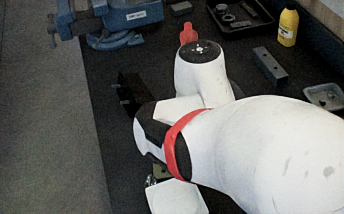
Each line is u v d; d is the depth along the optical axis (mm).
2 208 1967
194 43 600
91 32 1334
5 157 2228
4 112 2527
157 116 533
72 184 2034
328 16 1101
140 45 1310
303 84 1079
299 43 1224
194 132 380
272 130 258
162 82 1150
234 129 304
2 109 2552
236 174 279
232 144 294
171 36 1332
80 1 3601
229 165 292
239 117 311
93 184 2020
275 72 1068
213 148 340
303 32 1228
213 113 374
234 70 1157
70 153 2199
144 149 551
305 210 233
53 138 2302
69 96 2580
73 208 1923
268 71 1088
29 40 3173
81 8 3496
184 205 759
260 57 1126
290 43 1205
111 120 1052
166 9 1476
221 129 333
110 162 942
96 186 2008
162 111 550
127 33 1327
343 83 1065
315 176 230
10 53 3055
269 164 243
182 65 581
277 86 1081
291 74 1116
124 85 1061
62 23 1209
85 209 1911
